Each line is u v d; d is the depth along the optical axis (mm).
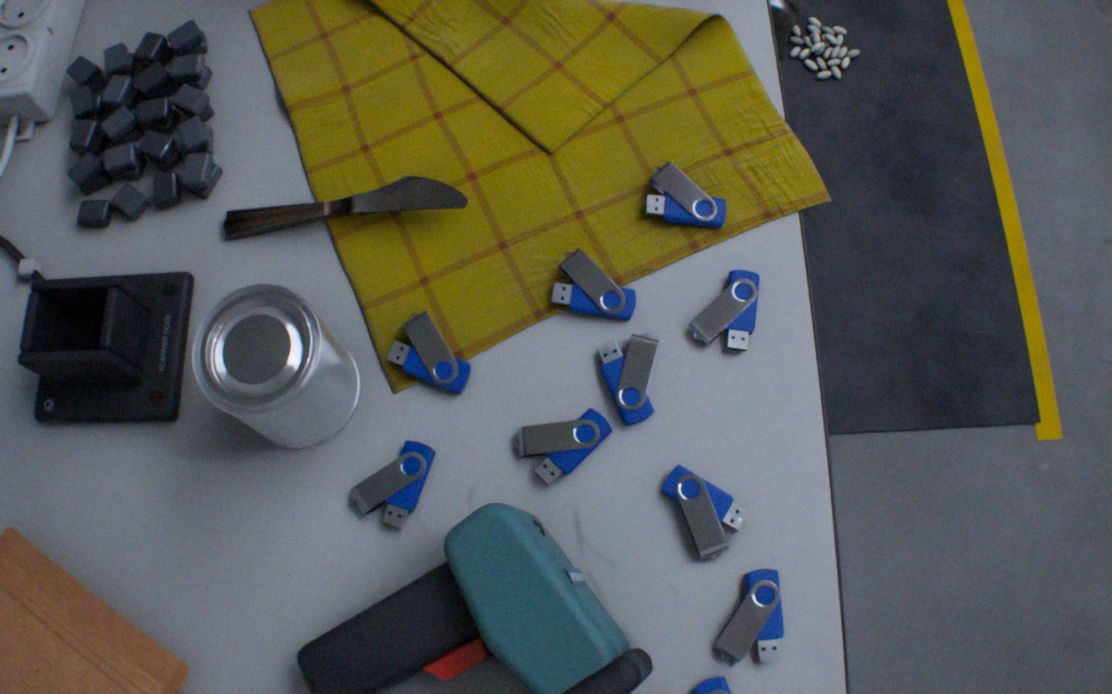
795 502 506
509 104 596
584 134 590
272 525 512
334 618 493
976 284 1499
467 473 519
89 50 636
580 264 544
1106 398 1426
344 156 591
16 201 594
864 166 1581
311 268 566
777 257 557
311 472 522
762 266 555
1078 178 1568
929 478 1396
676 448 520
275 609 496
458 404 533
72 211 588
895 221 1543
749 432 521
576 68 606
